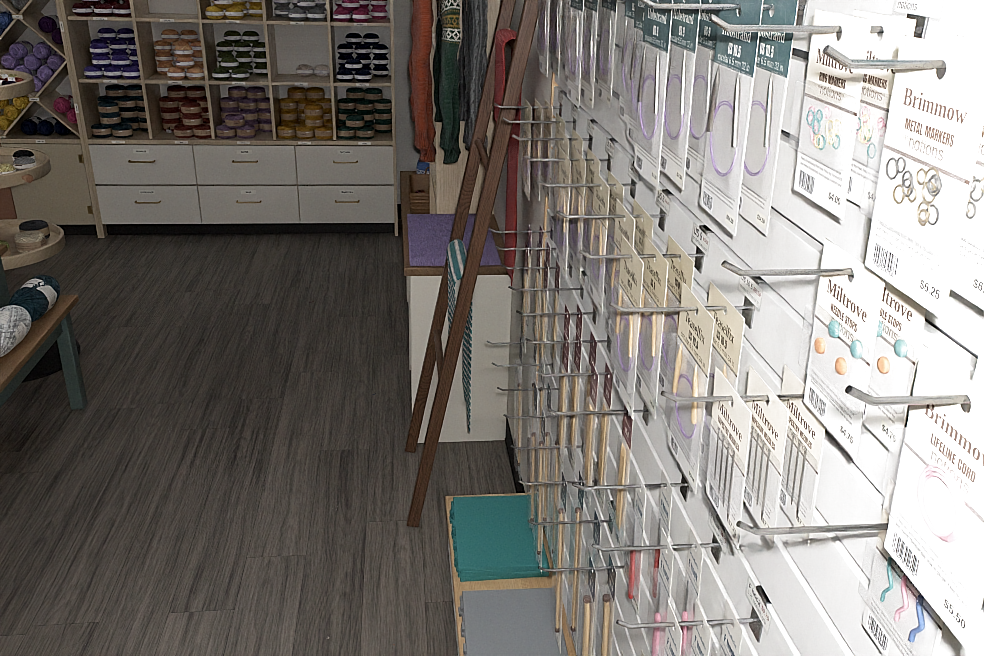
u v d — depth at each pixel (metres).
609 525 1.582
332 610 2.458
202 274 4.777
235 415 3.418
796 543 0.837
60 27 4.767
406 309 4.409
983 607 0.571
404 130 5.542
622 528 1.404
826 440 0.777
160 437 3.260
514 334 3.007
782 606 0.871
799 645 0.836
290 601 2.487
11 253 3.529
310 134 5.197
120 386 3.608
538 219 2.446
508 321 3.089
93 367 3.755
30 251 3.459
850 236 0.726
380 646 2.340
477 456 3.193
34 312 3.027
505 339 3.118
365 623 2.416
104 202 5.192
